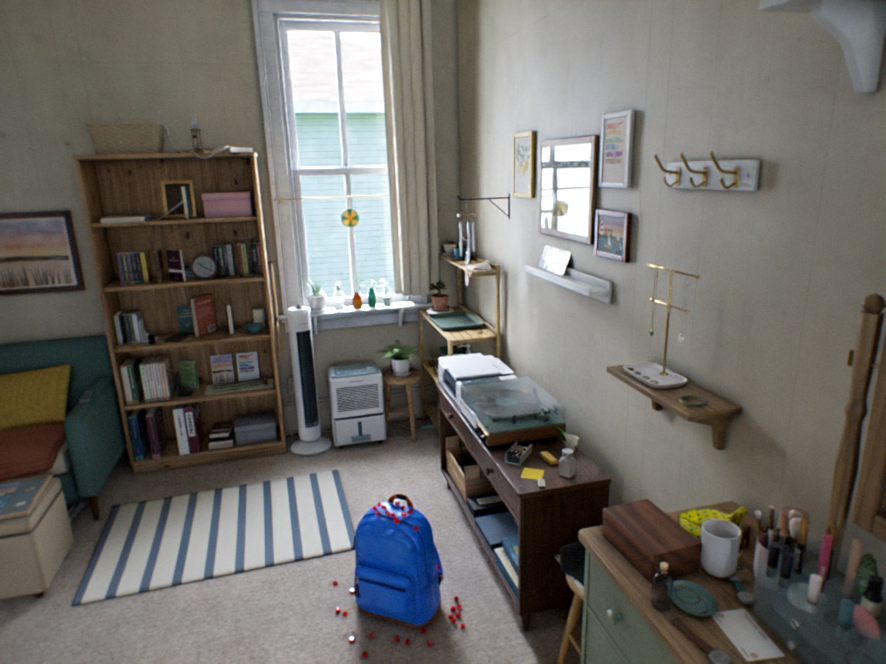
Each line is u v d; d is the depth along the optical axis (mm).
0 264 3376
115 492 3387
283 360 3946
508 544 2452
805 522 1159
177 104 3414
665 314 1904
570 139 2370
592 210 2261
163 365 3485
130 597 2539
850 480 1223
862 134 1208
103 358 3470
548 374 2843
